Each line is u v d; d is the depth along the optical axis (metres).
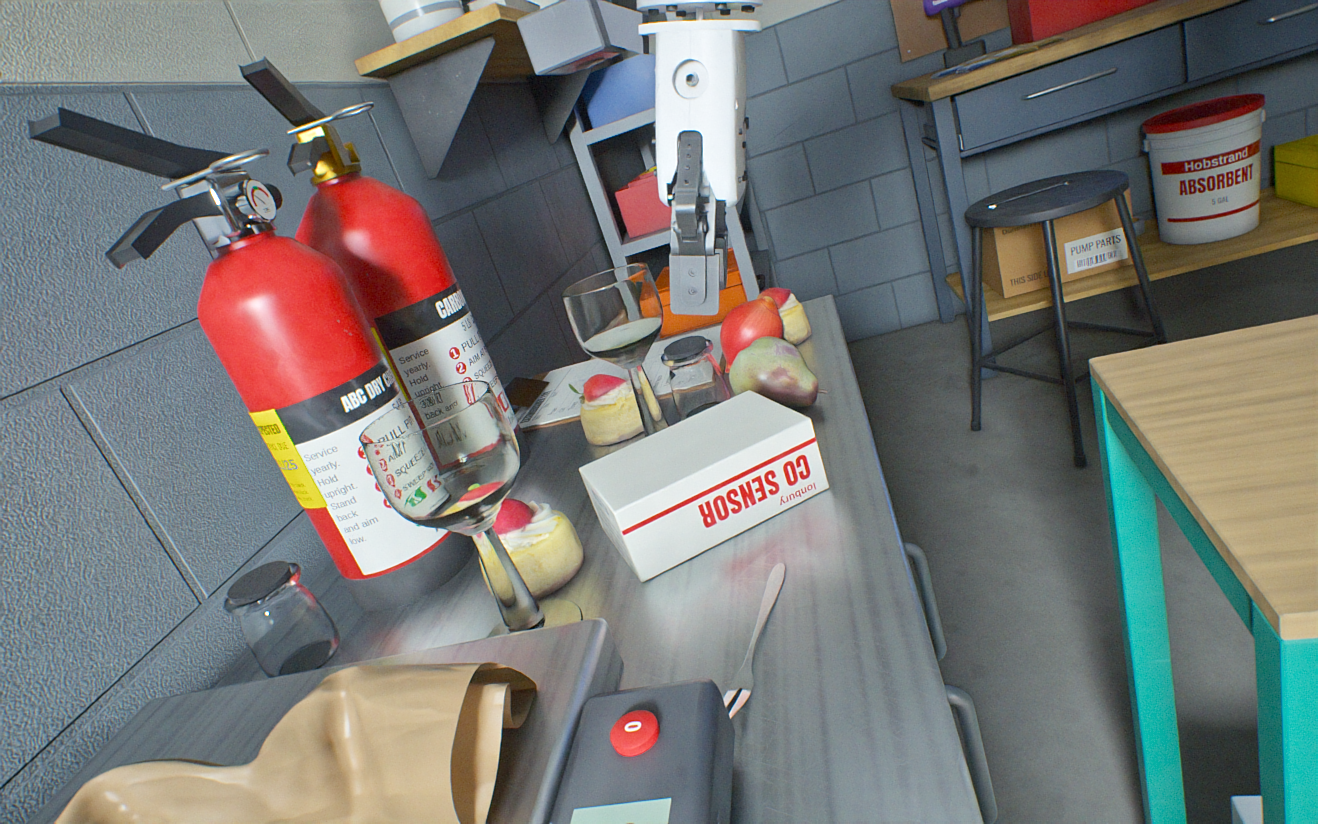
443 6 1.008
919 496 1.895
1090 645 1.311
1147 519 0.690
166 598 0.578
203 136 0.729
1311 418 0.497
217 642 0.612
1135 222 2.570
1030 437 1.980
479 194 1.324
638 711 0.339
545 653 0.410
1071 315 2.605
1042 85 2.017
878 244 2.893
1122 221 1.739
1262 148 2.590
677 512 0.526
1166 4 1.994
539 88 1.742
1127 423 0.583
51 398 0.531
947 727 0.343
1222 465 0.482
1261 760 0.438
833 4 2.589
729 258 2.269
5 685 0.463
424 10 0.998
